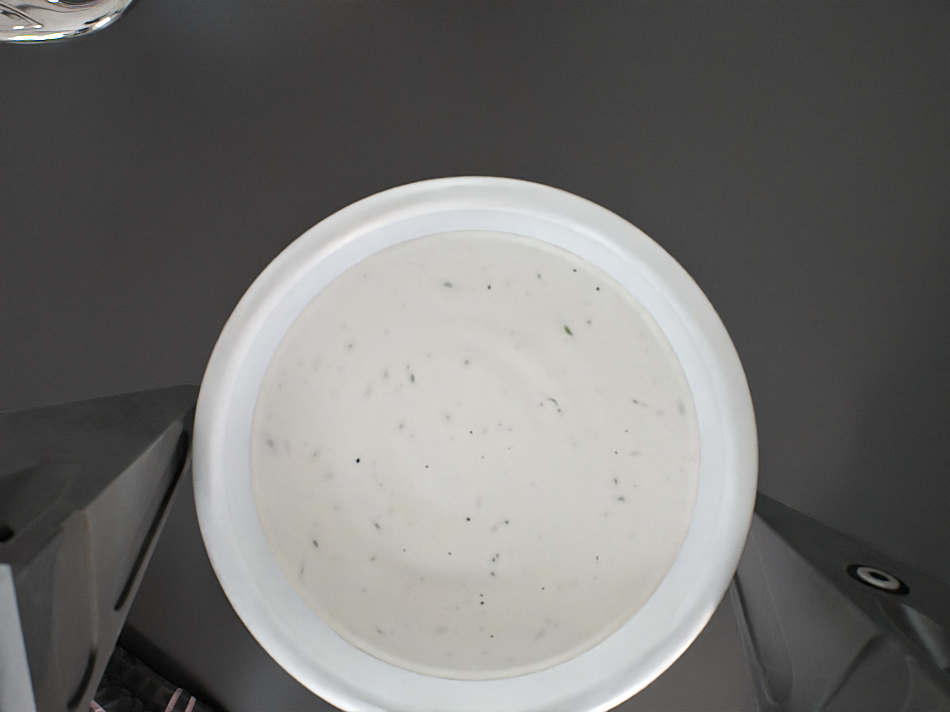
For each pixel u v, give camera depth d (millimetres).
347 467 119
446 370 118
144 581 322
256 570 114
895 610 96
